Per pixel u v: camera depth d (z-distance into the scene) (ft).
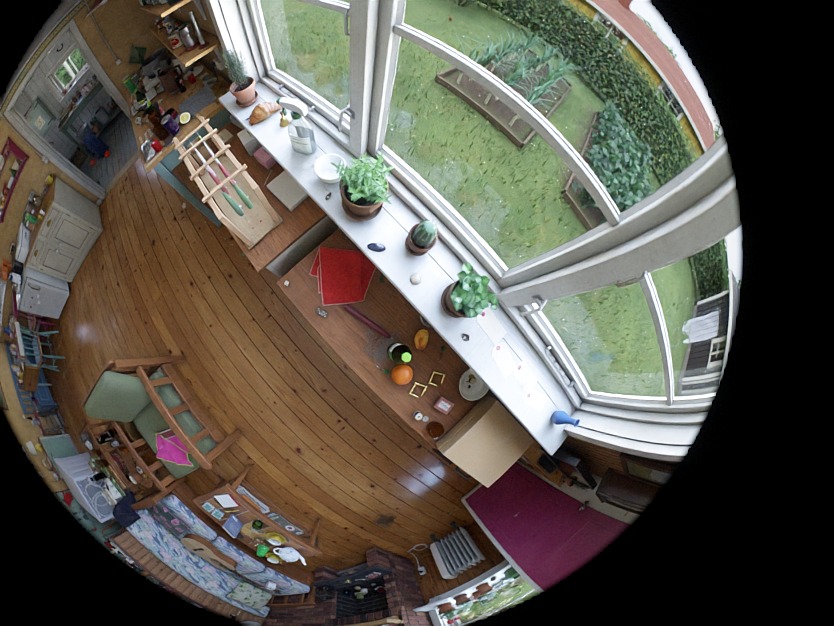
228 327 5.356
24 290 2.591
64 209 3.875
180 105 3.480
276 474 4.392
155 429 3.398
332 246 3.358
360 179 2.088
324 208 2.663
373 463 4.571
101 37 2.053
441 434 2.717
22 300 2.502
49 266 3.976
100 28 1.755
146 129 3.370
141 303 5.386
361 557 3.425
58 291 4.445
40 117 2.722
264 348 5.268
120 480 2.303
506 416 2.410
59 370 4.230
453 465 4.495
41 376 3.425
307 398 5.001
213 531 2.737
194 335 5.262
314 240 3.730
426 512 4.046
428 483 4.362
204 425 3.813
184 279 5.610
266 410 4.880
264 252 3.120
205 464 2.868
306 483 4.356
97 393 2.296
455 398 2.855
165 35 2.767
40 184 2.990
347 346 3.038
